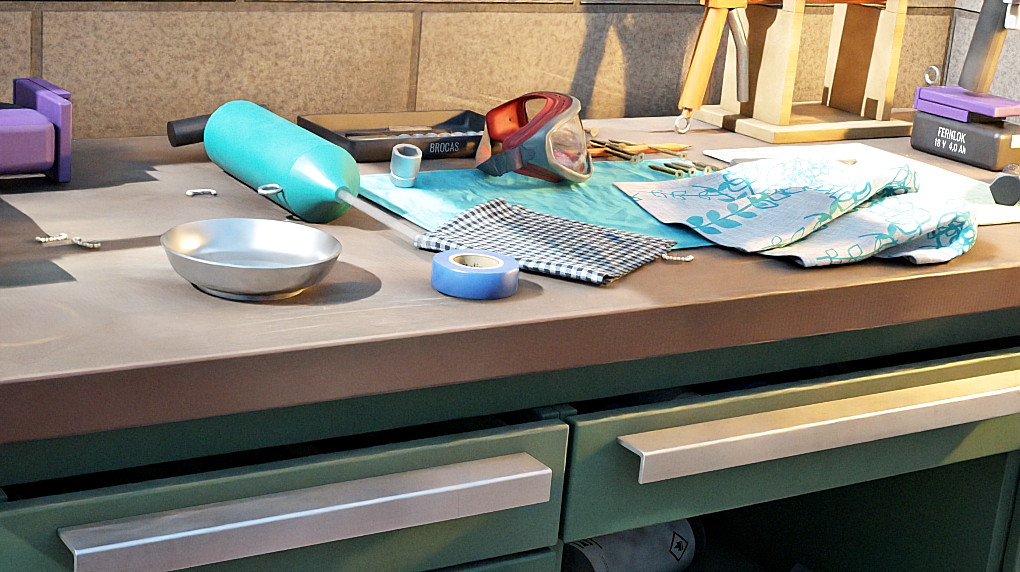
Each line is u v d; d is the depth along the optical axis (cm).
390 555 114.3
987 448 146.9
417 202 141.7
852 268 134.1
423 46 174.9
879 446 138.9
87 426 97.9
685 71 194.9
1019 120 208.9
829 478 136.6
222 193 139.9
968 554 156.9
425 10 173.7
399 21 172.5
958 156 180.5
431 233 128.7
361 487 109.8
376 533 113.1
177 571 105.5
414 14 173.2
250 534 103.6
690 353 128.3
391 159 145.6
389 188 145.6
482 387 118.3
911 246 138.2
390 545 114.1
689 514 129.0
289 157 131.7
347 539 112.0
